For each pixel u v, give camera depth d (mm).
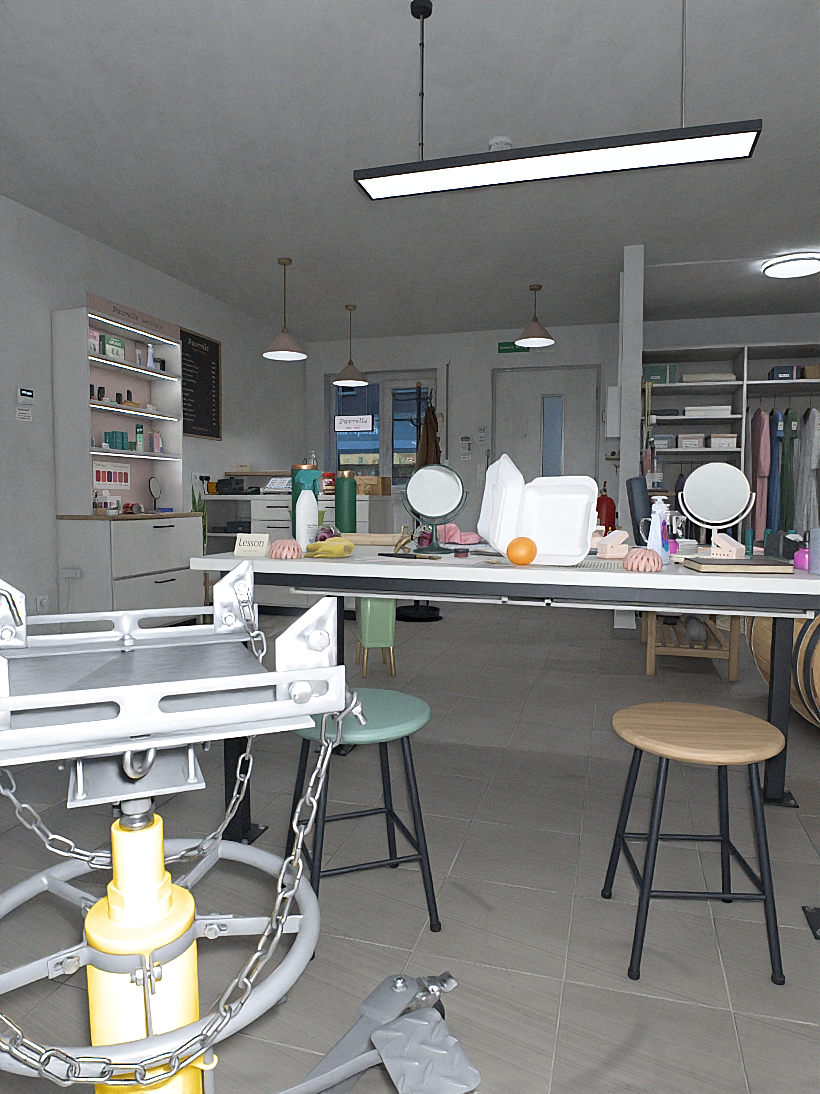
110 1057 487
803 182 3372
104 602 3928
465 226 4025
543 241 4252
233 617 819
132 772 488
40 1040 1129
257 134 2983
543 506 1676
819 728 2727
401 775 2272
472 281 5072
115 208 3756
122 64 2469
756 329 5917
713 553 1677
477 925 1468
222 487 5427
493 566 1567
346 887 1612
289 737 2624
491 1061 1102
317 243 4311
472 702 3086
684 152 1991
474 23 2255
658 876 1659
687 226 3974
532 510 1675
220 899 1556
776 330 5872
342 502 2411
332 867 1701
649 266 4646
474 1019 1196
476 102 2730
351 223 3989
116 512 3979
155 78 2560
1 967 1307
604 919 1488
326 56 2437
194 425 5285
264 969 1323
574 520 1618
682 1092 1037
